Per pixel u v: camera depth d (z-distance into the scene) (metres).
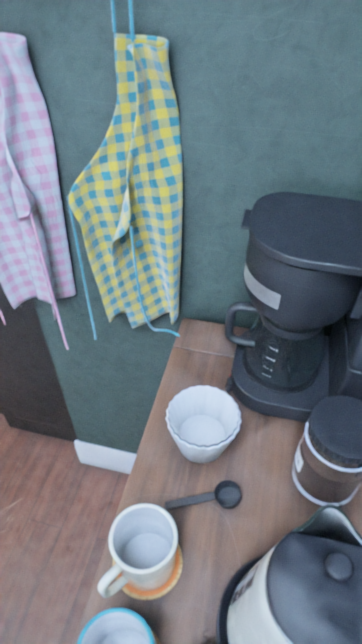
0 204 0.786
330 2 0.514
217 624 0.504
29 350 1.298
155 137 0.668
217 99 0.628
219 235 0.791
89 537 1.396
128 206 0.681
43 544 1.378
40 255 0.812
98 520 1.437
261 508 0.630
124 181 0.721
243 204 0.736
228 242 0.796
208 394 0.695
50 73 0.656
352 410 0.588
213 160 0.695
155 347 1.052
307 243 0.545
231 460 0.687
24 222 0.763
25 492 1.505
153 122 0.657
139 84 0.597
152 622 0.524
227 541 0.596
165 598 0.544
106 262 0.828
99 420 1.364
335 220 0.589
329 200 0.631
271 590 0.362
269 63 0.579
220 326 0.908
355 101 0.585
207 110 0.642
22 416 1.610
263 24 0.548
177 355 0.849
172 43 0.589
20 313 1.185
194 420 0.713
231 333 0.751
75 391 1.279
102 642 0.499
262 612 0.374
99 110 0.680
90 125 0.701
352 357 0.618
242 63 0.587
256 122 0.638
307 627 0.339
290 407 0.711
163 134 0.672
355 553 0.381
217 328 0.903
